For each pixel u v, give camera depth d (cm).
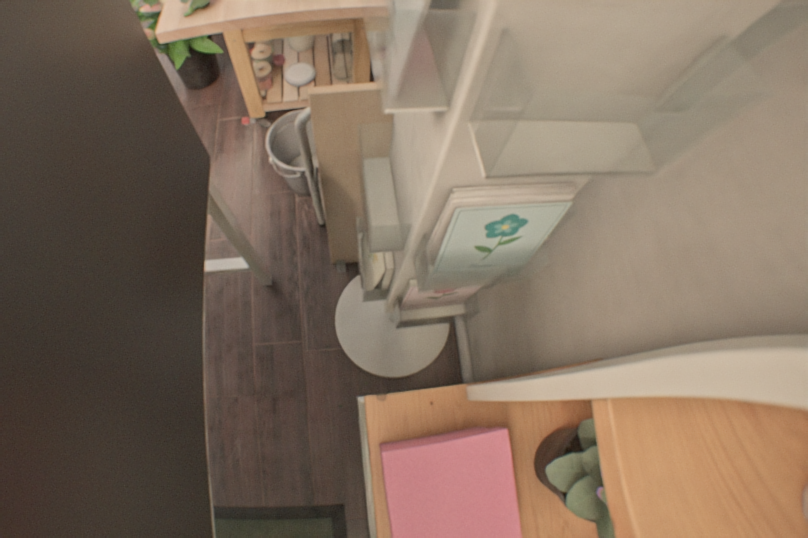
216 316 132.4
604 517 31.8
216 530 106.4
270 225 144.2
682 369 13.9
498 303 93.8
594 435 34.6
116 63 35.8
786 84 25.7
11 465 19.7
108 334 32.8
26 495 20.5
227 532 106.3
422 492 35.9
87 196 31.2
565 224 60.7
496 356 96.4
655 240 39.6
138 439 34.8
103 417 29.7
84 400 27.5
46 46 25.1
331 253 128.2
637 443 18.6
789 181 25.8
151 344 41.4
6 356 20.4
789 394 10.5
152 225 44.7
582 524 41.2
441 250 39.6
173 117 52.3
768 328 27.7
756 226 27.9
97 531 25.8
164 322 45.7
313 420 120.3
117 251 36.1
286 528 107.2
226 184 150.6
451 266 43.2
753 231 28.1
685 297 35.4
